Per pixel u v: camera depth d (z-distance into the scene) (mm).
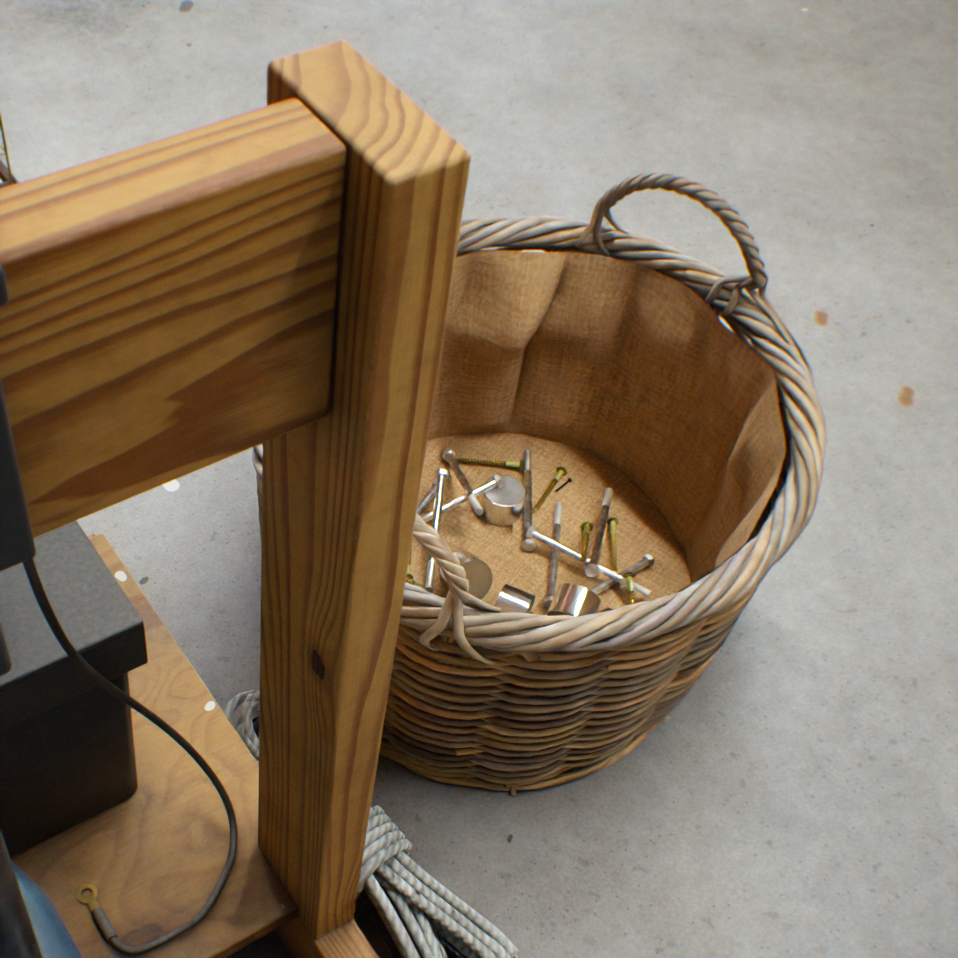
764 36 2039
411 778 1224
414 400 578
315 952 1038
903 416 1549
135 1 2001
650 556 1355
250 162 475
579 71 1952
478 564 1289
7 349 465
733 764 1251
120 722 974
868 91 1962
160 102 1847
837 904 1171
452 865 1173
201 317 506
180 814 1068
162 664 1154
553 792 1223
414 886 1067
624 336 1338
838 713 1293
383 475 607
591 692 1080
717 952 1138
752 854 1196
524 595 1276
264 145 482
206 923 1014
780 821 1218
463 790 1219
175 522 1393
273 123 490
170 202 460
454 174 488
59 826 1040
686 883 1175
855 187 1815
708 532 1312
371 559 656
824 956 1141
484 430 1462
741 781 1241
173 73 1892
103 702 941
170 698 1134
